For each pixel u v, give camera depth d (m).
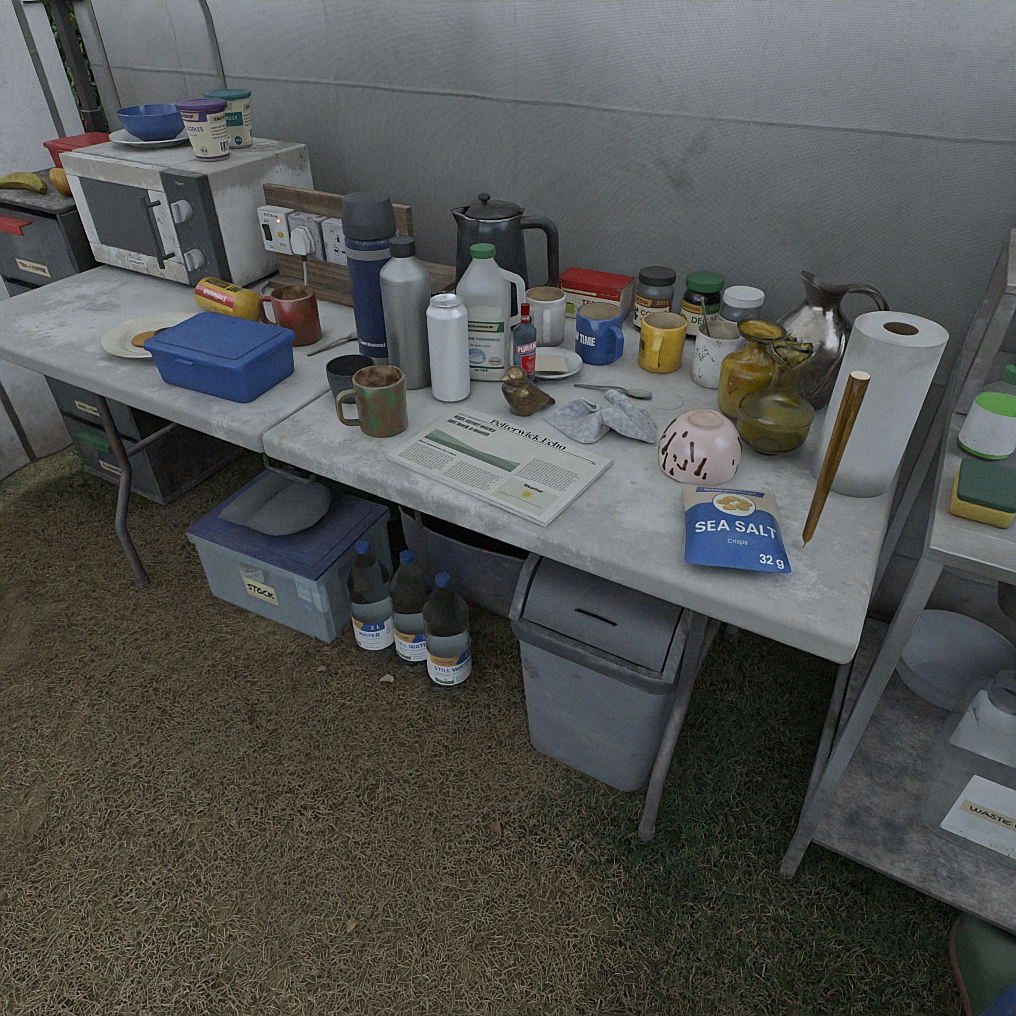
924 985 1.206
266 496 1.795
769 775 1.506
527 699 1.467
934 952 1.241
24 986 1.212
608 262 1.579
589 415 1.166
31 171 2.042
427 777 1.515
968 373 1.063
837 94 1.250
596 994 1.187
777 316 1.504
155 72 1.934
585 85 1.441
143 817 1.442
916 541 1.619
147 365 1.373
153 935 1.270
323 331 1.488
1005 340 1.317
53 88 2.027
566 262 1.640
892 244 1.335
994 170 1.212
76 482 2.321
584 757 1.475
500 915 1.298
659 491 1.048
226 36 1.776
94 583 1.984
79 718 1.636
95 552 2.073
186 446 2.243
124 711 1.651
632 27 1.329
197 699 1.667
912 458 1.506
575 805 1.462
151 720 1.627
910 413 0.955
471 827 1.428
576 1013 1.179
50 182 1.893
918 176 1.259
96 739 1.585
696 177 1.428
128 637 1.819
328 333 1.480
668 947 1.249
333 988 1.208
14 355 1.448
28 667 1.754
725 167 1.394
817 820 1.219
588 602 1.266
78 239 1.771
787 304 1.483
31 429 2.279
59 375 1.400
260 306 1.429
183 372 1.269
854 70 1.222
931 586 0.889
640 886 1.327
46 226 2.046
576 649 1.264
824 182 1.337
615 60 1.379
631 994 1.196
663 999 1.186
